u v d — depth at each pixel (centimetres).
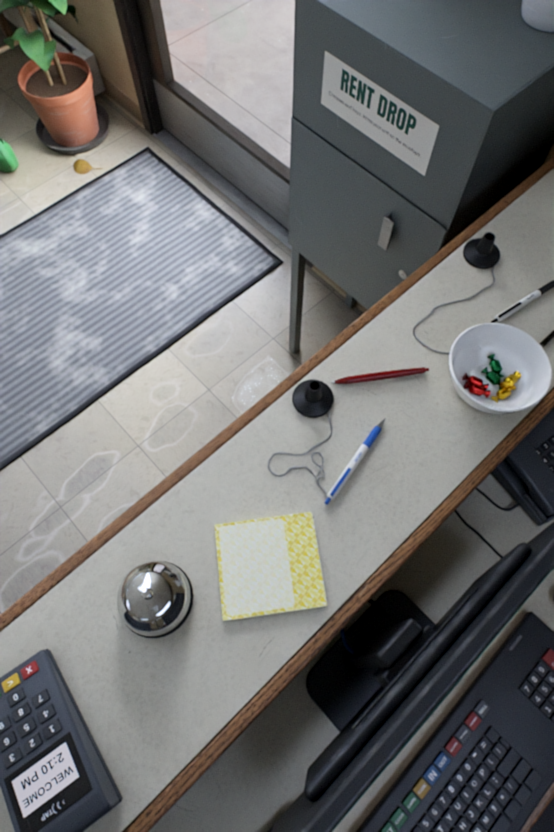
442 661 54.1
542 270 83.7
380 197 110.3
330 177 118.1
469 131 86.0
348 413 73.7
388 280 126.0
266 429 72.7
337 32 92.9
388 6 91.1
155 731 58.3
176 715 59.0
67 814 51.0
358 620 89.1
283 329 203.3
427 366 76.7
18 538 171.3
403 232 111.8
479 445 71.9
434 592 92.1
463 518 97.3
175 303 207.0
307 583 64.0
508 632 89.6
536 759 81.0
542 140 105.5
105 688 60.0
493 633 52.2
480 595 59.8
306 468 70.5
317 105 107.6
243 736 83.4
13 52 268.7
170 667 60.9
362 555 66.0
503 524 96.9
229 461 70.9
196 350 199.4
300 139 117.5
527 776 79.8
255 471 70.3
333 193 120.8
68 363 196.2
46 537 171.4
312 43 98.5
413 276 83.1
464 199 97.4
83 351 198.3
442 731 81.9
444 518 68.0
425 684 51.4
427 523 67.6
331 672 85.9
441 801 78.1
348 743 54.1
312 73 103.2
